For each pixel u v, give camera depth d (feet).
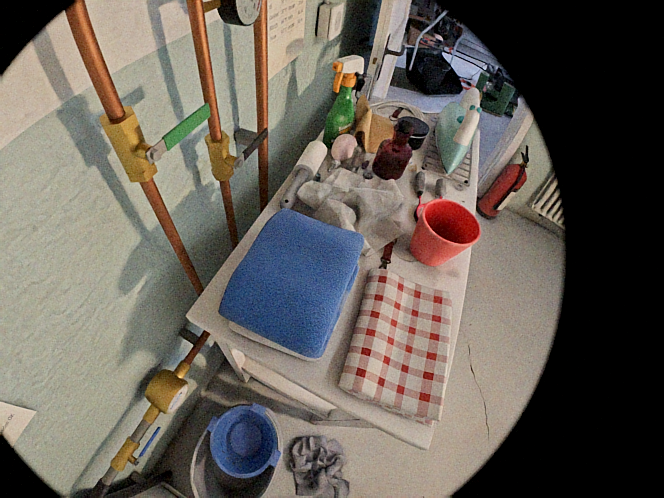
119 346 1.646
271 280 1.249
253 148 1.440
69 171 0.939
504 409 3.459
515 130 4.403
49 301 1.071
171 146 0.909
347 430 3.557
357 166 2.105
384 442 3.436
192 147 1.504
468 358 3.961
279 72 1.991
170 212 1.573
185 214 1.711
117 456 1.797
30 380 1.105
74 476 1.684
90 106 0.899
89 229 1.127
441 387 1.182
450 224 1.631
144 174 0.940
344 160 2.249
